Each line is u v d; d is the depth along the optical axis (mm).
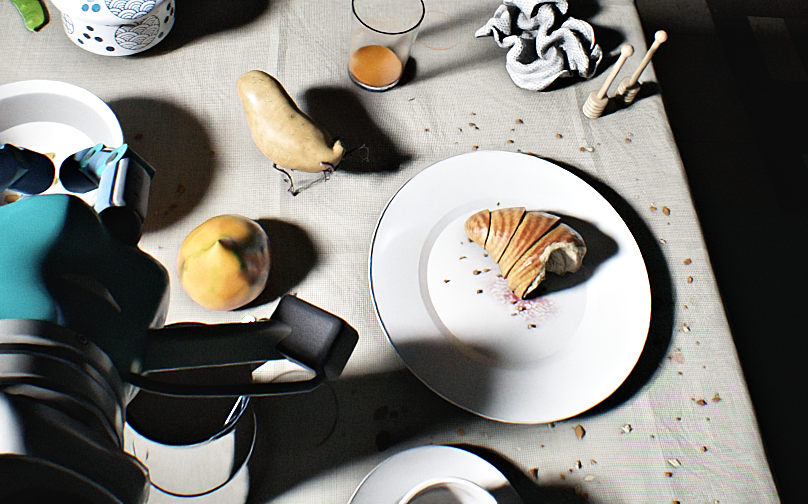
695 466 695
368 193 794
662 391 729
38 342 219
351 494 635
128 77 823
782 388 1036
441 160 804
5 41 823
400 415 676
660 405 721
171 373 503
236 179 778
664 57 2017
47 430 190
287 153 735
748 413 730
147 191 305
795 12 2202
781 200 1819
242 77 772
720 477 692
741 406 733
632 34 985
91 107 729
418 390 691
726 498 683
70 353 222
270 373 678
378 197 793
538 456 677
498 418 667
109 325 245
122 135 707
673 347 756
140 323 256
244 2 908
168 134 793
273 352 273
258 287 693
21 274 237
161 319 271
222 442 510
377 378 691
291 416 661
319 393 675
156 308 266
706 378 743
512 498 639
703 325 773
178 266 690
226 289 675
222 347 267
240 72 851
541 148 863
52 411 198
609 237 792
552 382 700
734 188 1816
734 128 1920
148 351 260
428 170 796
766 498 688
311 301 720
